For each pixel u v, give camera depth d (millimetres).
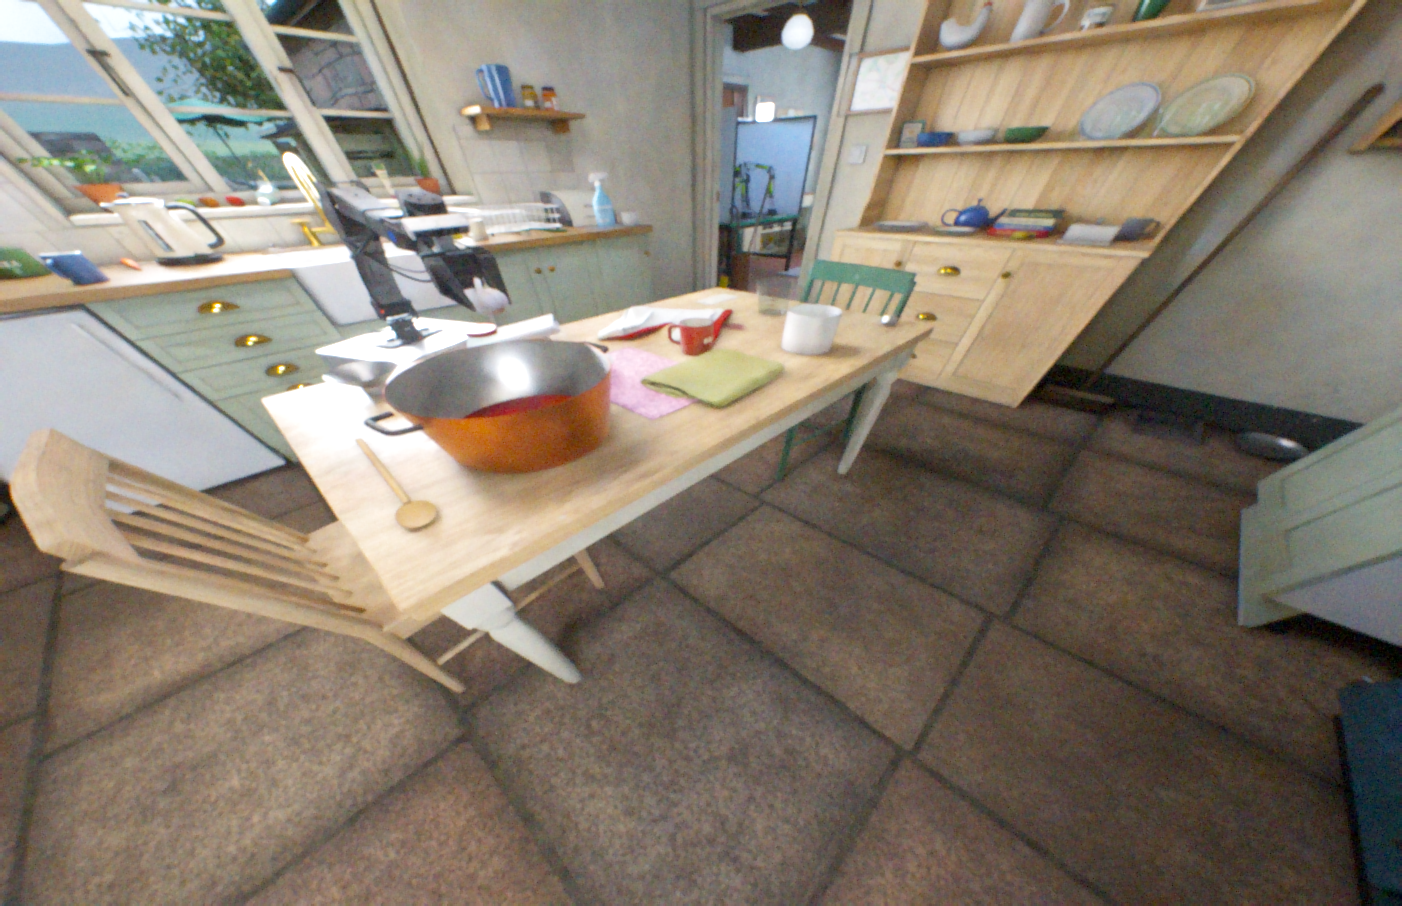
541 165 2142
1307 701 928
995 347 1926
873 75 1884
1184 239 1608
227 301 1317
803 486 1584
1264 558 1081
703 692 967
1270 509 1204
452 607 488
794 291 4063
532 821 782
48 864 742
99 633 1121
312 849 755
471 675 1009
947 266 1837
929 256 1859
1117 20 1391
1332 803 780
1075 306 1649
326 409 775
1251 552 1241
